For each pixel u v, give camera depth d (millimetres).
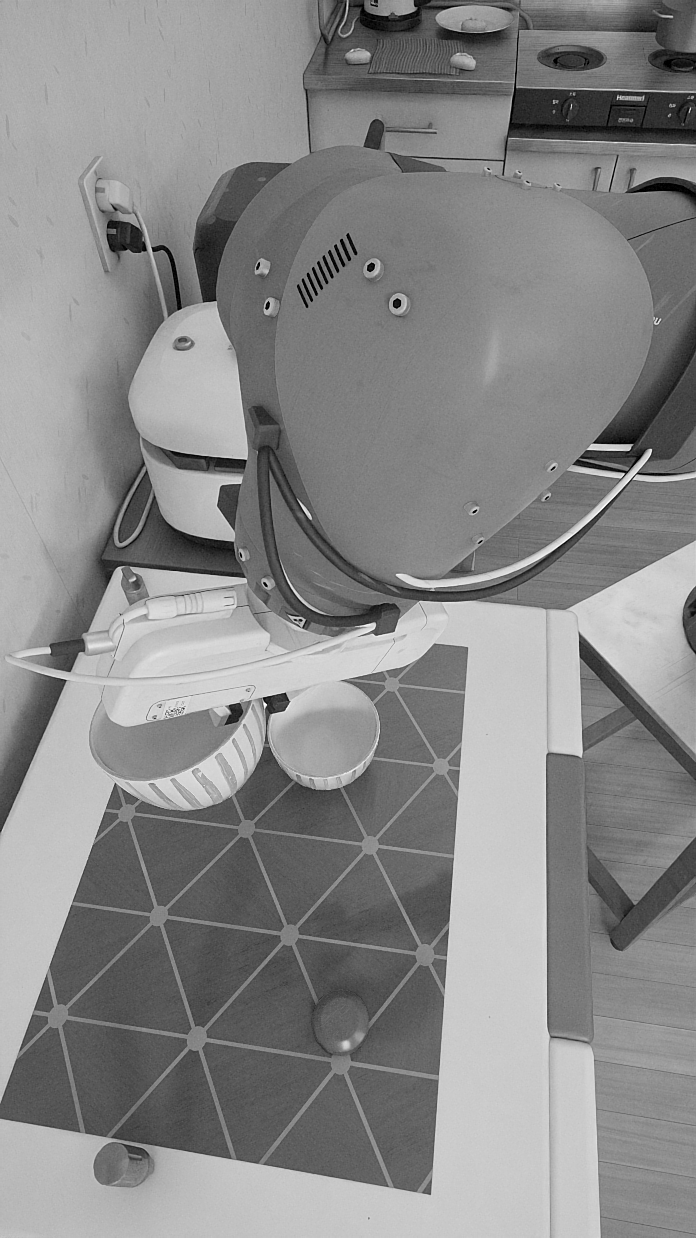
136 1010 673
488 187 238
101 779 805
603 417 270
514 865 743
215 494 995
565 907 718
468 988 679
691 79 2028
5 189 813
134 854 756
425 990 678
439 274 225
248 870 744
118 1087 639
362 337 240
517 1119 621
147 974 690
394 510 274
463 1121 621
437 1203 590
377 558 303
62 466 989
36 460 926
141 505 1165
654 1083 1392
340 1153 609
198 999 677
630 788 1729
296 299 257
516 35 2177
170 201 1250
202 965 694
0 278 819
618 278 238
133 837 766
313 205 271
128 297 1131
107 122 1017
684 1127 1352
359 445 259
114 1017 670
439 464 251
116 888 736
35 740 993
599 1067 1408
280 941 705
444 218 229
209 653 383
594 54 2164
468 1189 595
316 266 252
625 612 1169
